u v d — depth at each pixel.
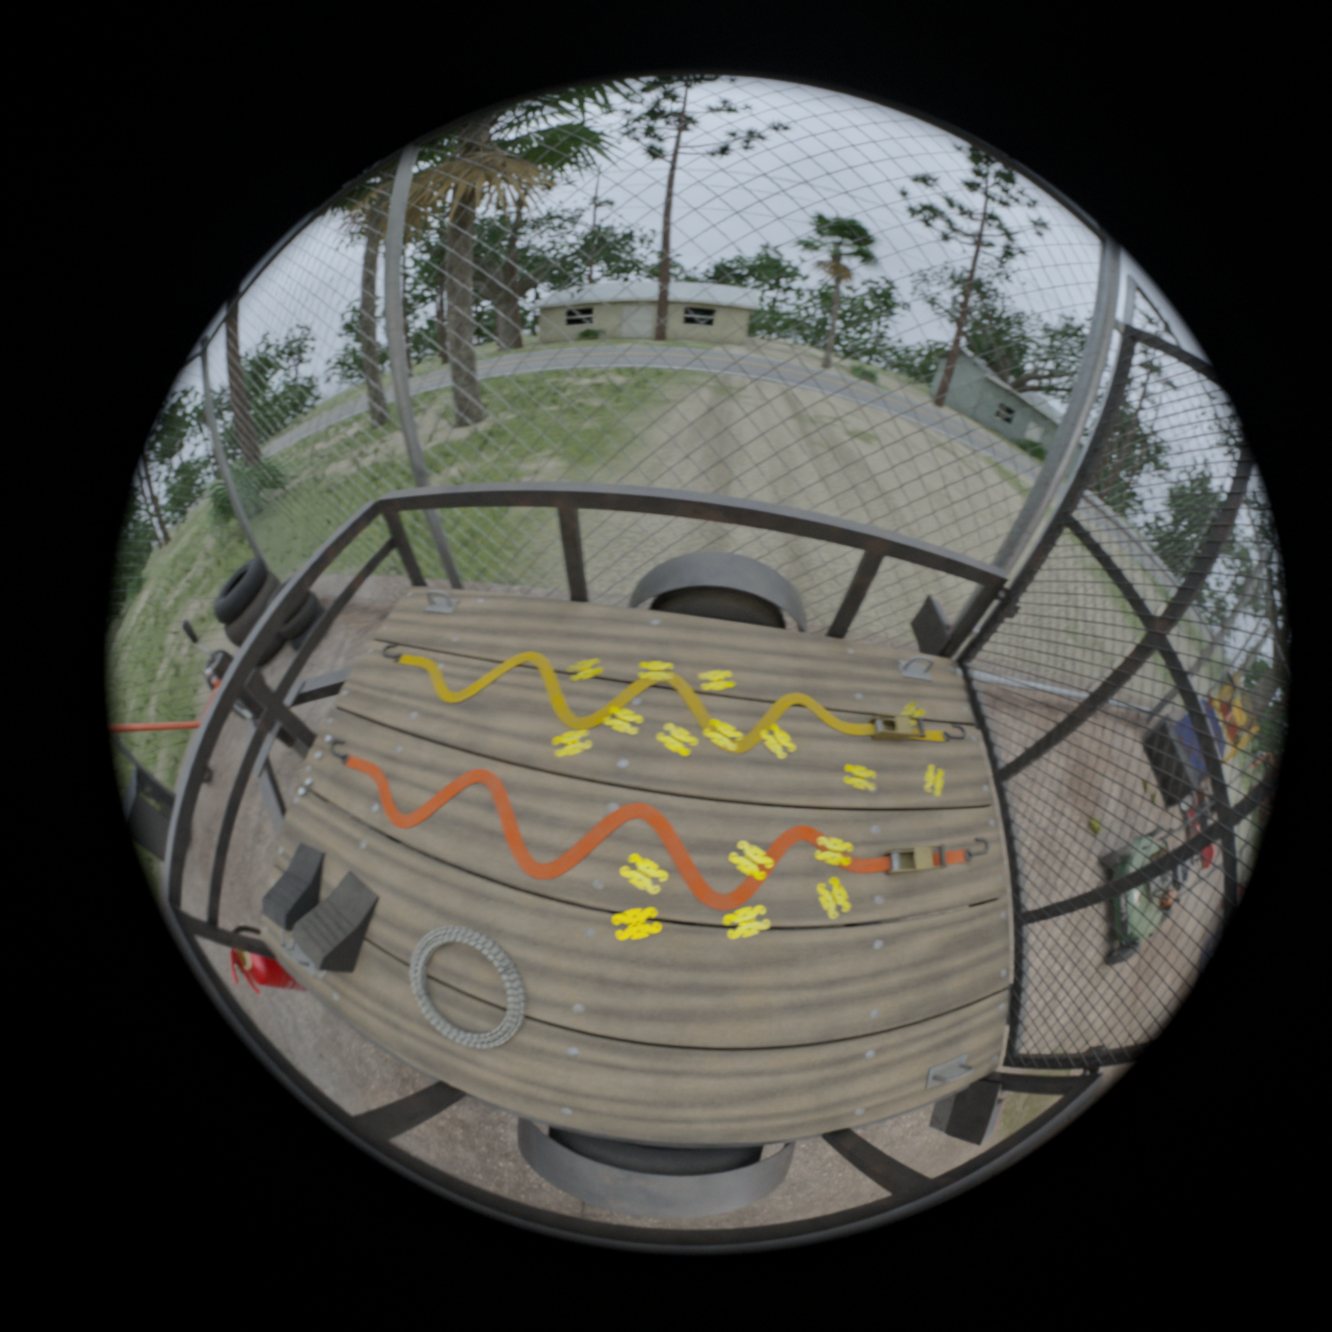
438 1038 0.256
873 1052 0.309
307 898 0.299
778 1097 0.268
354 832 0.439
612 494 0.645
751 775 0.627
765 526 0.670
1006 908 0.452
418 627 0.755
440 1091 0.171
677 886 0.498
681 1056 0.321
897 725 0.674
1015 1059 0.196
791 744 0.667
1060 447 0.525
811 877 0.518
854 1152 0.133
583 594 0.847
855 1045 0.324
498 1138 0.238
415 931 0.370
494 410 3.250
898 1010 0.358
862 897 0.495
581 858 0.506
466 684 0.676
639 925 0.449
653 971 0.410
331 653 1.118
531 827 0.526
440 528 0.971
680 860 0.522
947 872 0.516
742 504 0.652
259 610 0.874
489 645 0.745
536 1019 0.338
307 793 0.447
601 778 0.597
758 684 0.751
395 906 0.385
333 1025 0.284
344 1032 0.290
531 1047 0.295
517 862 0.484
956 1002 0.346
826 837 0.560
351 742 0.545
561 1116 0.214
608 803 0.571
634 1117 0.235
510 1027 0.304
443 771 0.557
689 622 0.840
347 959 0.269
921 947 0.429
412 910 0.391
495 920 0.420
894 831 0.570
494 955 0.374
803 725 0.699
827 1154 0.273
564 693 0.692
